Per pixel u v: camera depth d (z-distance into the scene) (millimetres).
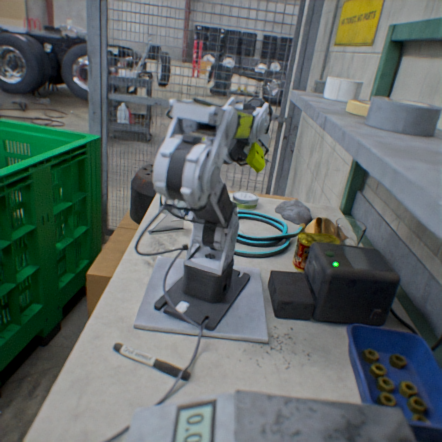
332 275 722
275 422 437
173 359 636
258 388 604
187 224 1112
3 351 1487
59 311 1858
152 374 603
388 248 1041
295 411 454
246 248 1024
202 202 538
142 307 728
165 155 503
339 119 736
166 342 670
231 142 802
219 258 761
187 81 14570
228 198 645
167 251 706
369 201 1265
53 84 8554
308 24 2141
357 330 702
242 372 630
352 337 700
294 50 2249
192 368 624
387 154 492
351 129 642
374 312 750
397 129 674
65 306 2034
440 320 776
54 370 1687
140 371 605
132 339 666
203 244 739
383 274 734
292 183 2611
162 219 1031
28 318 1618
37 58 6924
